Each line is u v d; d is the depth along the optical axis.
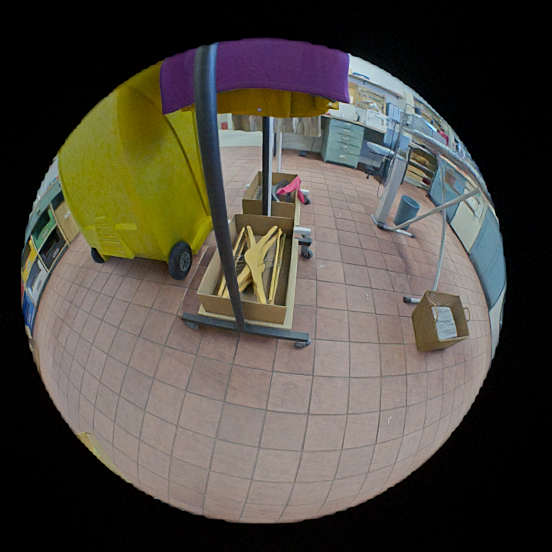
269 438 0.537
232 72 0.202
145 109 0.360
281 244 0.890
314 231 1.242
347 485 0.339
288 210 0.998
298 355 0.748
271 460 0.475
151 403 0.586
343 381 0.668
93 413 0.460
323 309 0.881
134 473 0.296
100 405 0.509
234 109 0.369
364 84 1.295
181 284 0.967
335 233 1.237
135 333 0.780
